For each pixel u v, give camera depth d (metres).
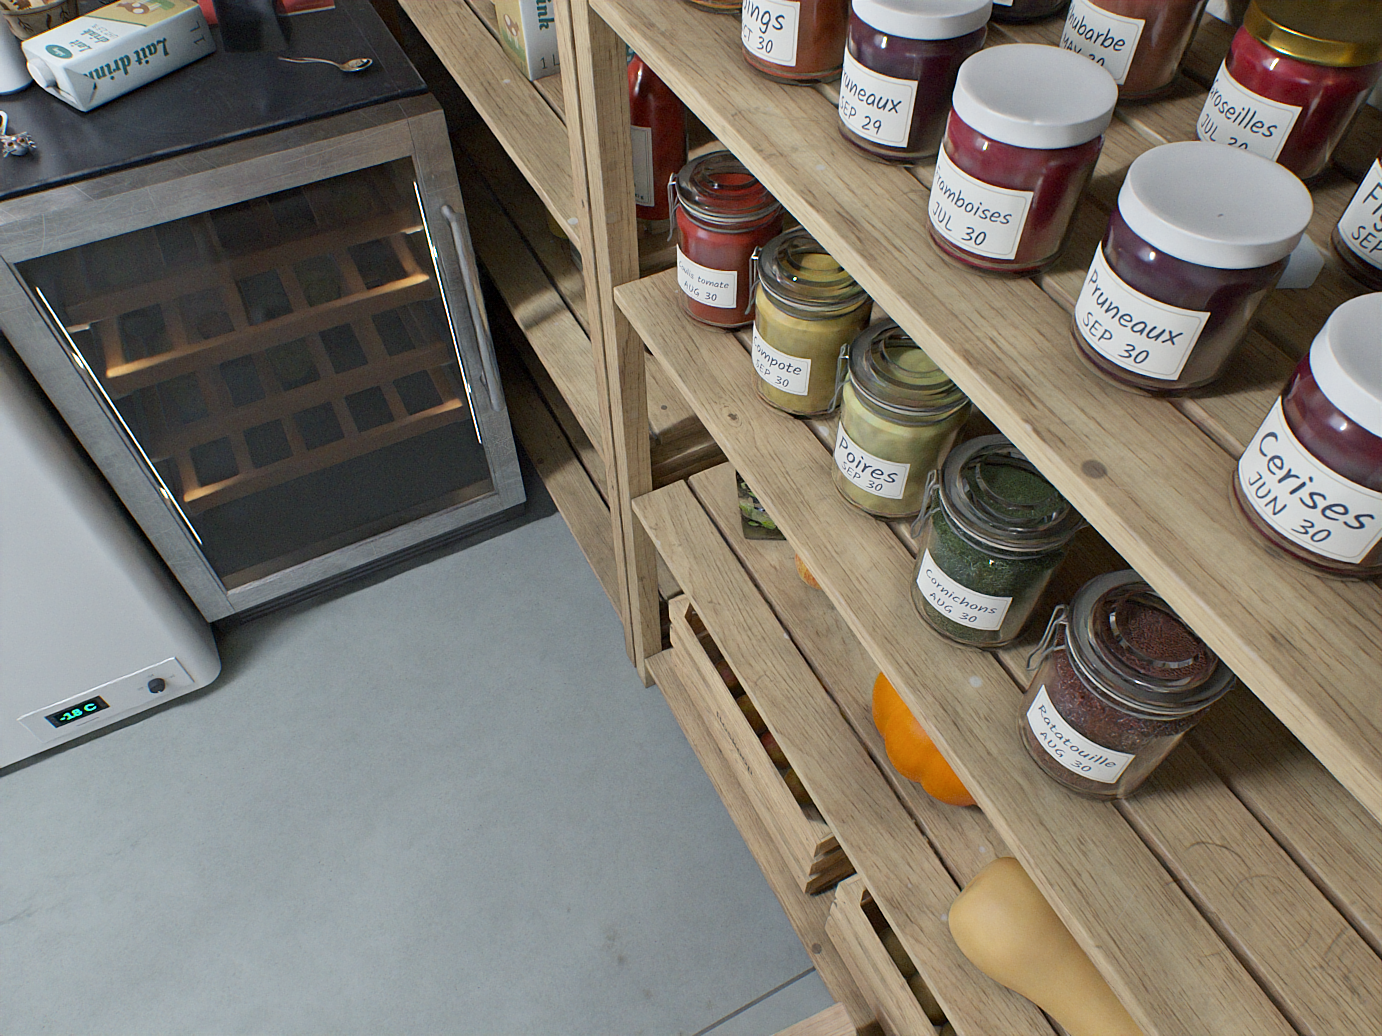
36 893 1.492
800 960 1.429
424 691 1.695
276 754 1.626
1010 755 0.716
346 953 1.438
